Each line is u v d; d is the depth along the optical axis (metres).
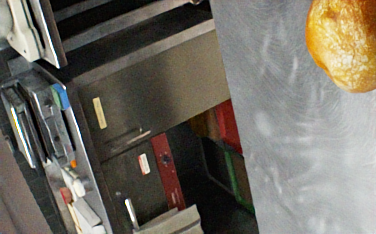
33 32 1.963
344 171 0.648
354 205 0.653
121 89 2.100
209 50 2.240
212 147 2.920
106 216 2.148
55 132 2.119
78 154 2.188
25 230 0.065
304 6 0.603
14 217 0.065
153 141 2.211
